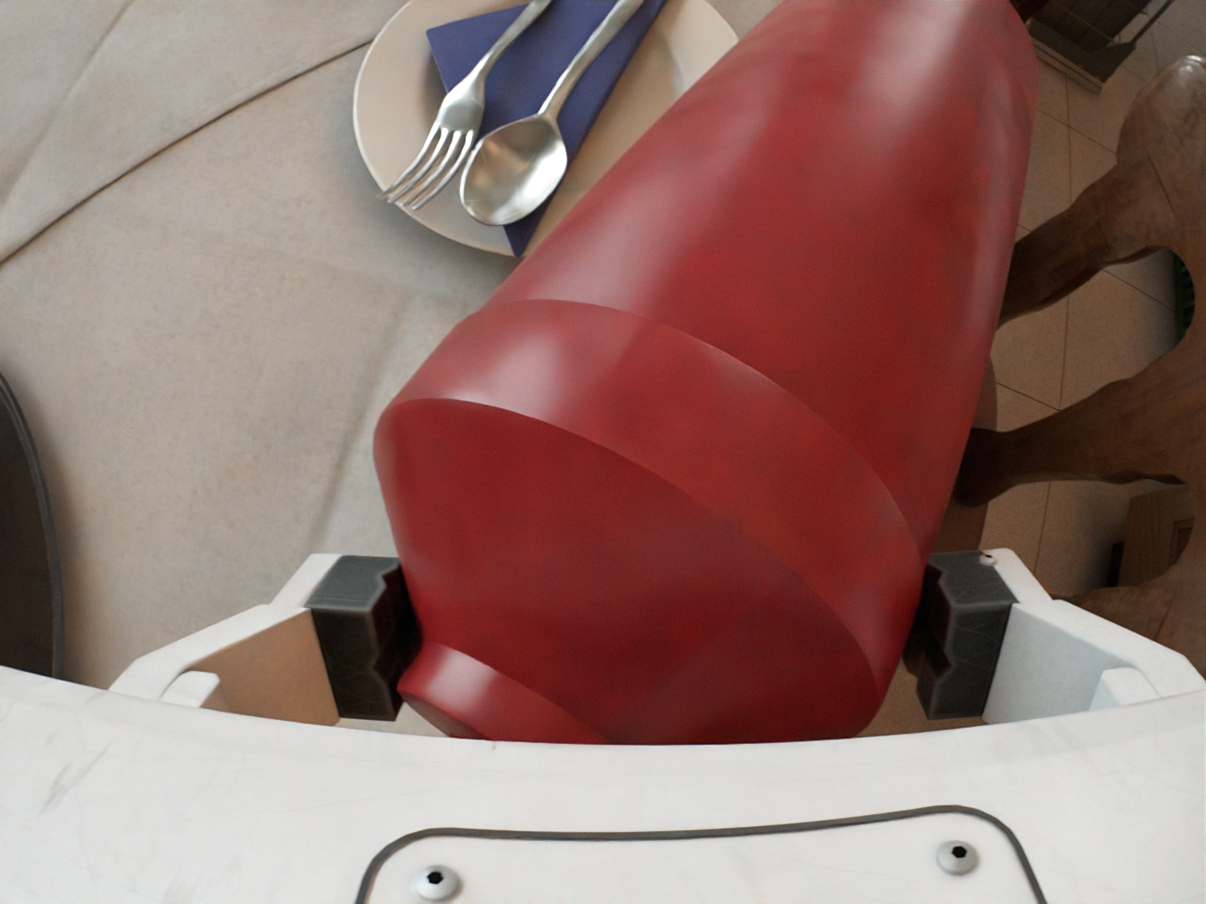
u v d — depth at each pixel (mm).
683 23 354
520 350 81
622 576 74
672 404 74
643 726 81
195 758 50
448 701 82
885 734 1040
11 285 330
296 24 365
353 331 334
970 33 131
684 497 70
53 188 340
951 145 109
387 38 342
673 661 76
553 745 55
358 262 340
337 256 340
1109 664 69
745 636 74
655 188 97
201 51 360
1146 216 417
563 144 316
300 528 317
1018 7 669
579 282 88
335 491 321
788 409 76
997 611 83
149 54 360
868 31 121
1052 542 1107
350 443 325
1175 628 327
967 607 84
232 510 316
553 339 80
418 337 334
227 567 311
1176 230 393
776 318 82
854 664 77
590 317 81
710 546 71
